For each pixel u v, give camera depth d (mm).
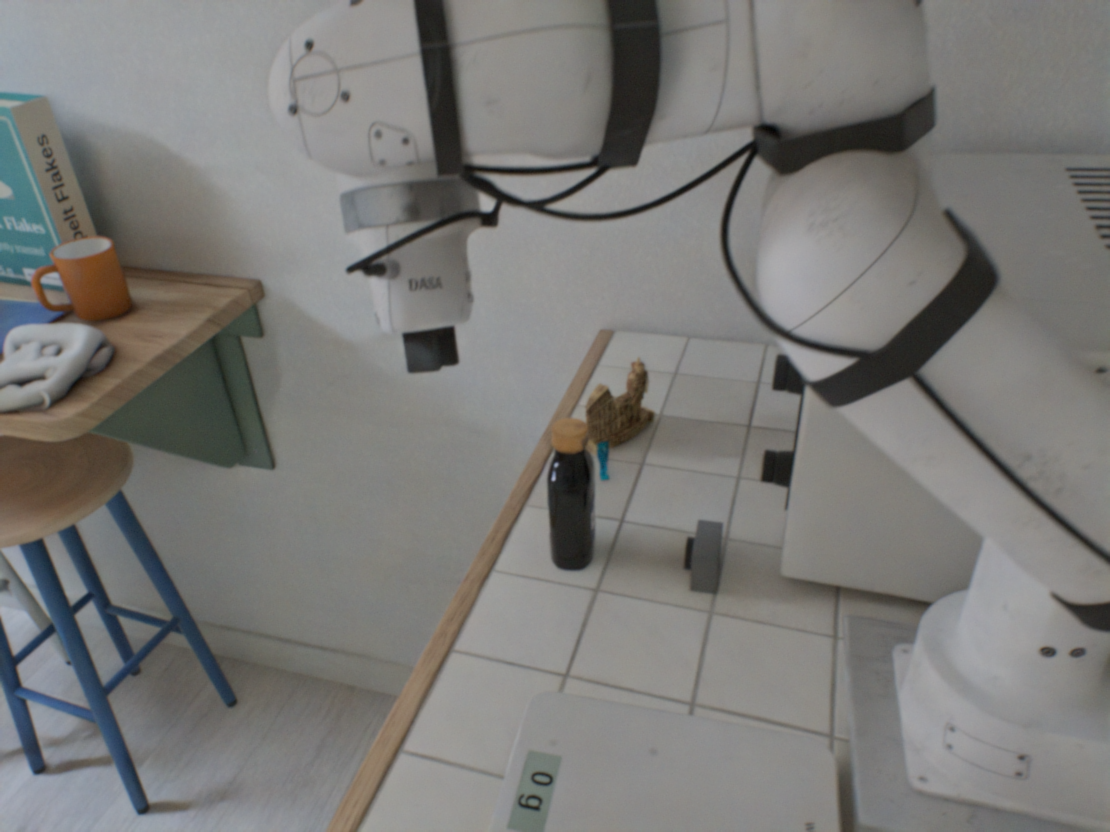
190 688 1886
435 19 381
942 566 702
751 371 1086
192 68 1203
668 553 817
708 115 419
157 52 1207
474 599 781
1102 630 407
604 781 604
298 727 1785
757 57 393
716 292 1137
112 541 1868
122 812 1653
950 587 711
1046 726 540
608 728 639
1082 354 582
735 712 668
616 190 1105
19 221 1307
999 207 799
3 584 1784
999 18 890
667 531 843
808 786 593
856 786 596
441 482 1477
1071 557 382
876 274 343
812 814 577
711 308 1151
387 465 1496
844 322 352
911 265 341
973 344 345
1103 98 901
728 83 403
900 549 706
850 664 680
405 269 468
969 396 353
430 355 496
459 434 1407
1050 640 526
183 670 1930
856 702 651
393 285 470
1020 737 545
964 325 343
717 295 1138
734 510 864
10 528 1319
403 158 418
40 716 1851
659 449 958
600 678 700
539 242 1177
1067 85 903
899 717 639
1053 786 559
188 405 1405
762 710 667
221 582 1828
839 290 349
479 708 682
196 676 1913
